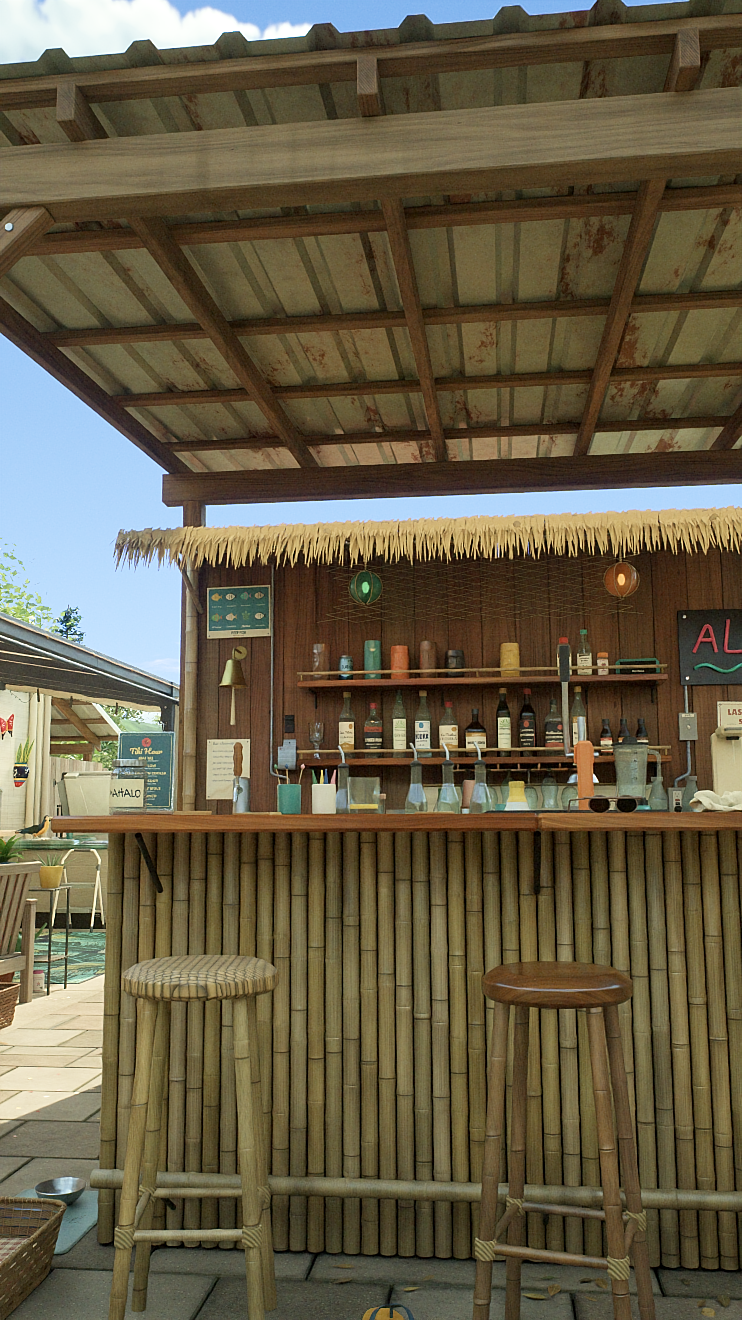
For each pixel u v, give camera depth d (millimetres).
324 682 4713
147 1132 2354
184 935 2766
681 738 4651
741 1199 2383
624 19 2176
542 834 2688
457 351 4046
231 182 2302
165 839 2801
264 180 2293
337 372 4183
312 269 3331
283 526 4224
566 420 4830
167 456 5047
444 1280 2473
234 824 2514
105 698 11949
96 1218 2856
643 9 2146
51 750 14836
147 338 3730
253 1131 2153
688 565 4799
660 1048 2585
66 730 14939
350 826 2481
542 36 2198
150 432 4804
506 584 4885
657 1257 2522
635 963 2621
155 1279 2489
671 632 4766
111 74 2306
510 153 2235
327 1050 2681
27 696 12801
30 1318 2297
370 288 3427
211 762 4925
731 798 2543
